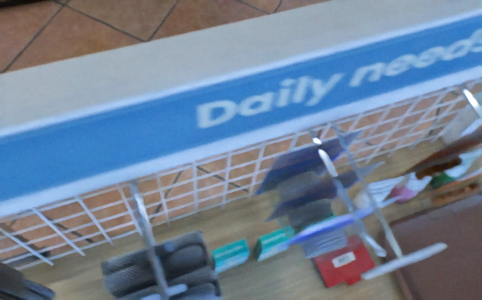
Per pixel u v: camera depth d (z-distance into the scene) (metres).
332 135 1.935
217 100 0.275
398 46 0.297
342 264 0.767
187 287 0.374
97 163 0.293
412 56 0.317
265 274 0.764
